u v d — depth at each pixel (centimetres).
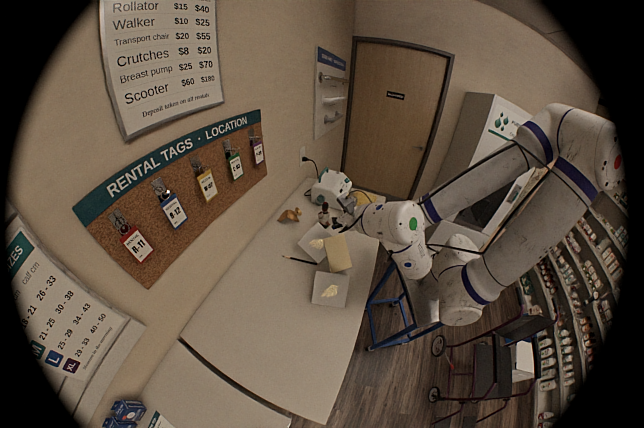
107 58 9.6
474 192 35.4
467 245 54.4
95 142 15.5
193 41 24.0
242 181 63.8
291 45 58.8
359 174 237.2
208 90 35.9
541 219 19.2
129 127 21.1
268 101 62.8
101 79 11.1
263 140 69.6
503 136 82.1
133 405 18.1
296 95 80.0
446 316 43.7
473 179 34.9
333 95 124.3
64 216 11.9
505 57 66.5
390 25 102.1
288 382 40.4
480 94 88.0
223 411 30.3
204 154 43.5
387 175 221.1
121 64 12.9
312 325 55.2
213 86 36.7
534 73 54.9
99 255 20.4
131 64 14.8
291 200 107.6
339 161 217.1
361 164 226.5
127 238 25.2
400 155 196.9
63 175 10.5
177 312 45.4
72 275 13.2
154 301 36.4
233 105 47.7
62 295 9.8
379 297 151.0
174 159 34.6
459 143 132.1
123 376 21.0
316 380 41.3
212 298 59.2
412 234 34.9
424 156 180.8
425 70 123.6
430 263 42.9
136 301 30.3
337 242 73.4
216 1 20.9
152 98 23.2
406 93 148.5
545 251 19.0
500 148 28.9
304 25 58.6
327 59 91.6
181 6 15.1
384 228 37.4
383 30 108.4
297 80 75.3
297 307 60.0
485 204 130.4
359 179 242.1
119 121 18.5
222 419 28.2
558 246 83.6
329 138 153.1
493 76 87.0
